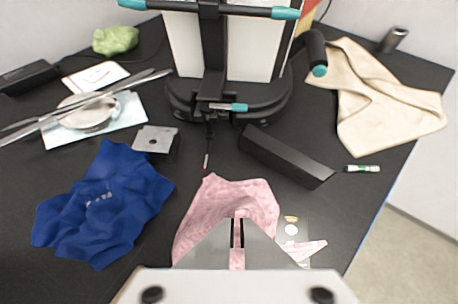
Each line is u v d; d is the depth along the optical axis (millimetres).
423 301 1013
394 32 537
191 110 404
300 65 549
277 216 337
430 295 1026
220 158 403
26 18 450
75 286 293
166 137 365
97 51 534
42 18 469
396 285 1043
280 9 256
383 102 490
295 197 369
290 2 283
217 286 61
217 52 332
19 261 306
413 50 602
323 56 349
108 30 532
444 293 1032
